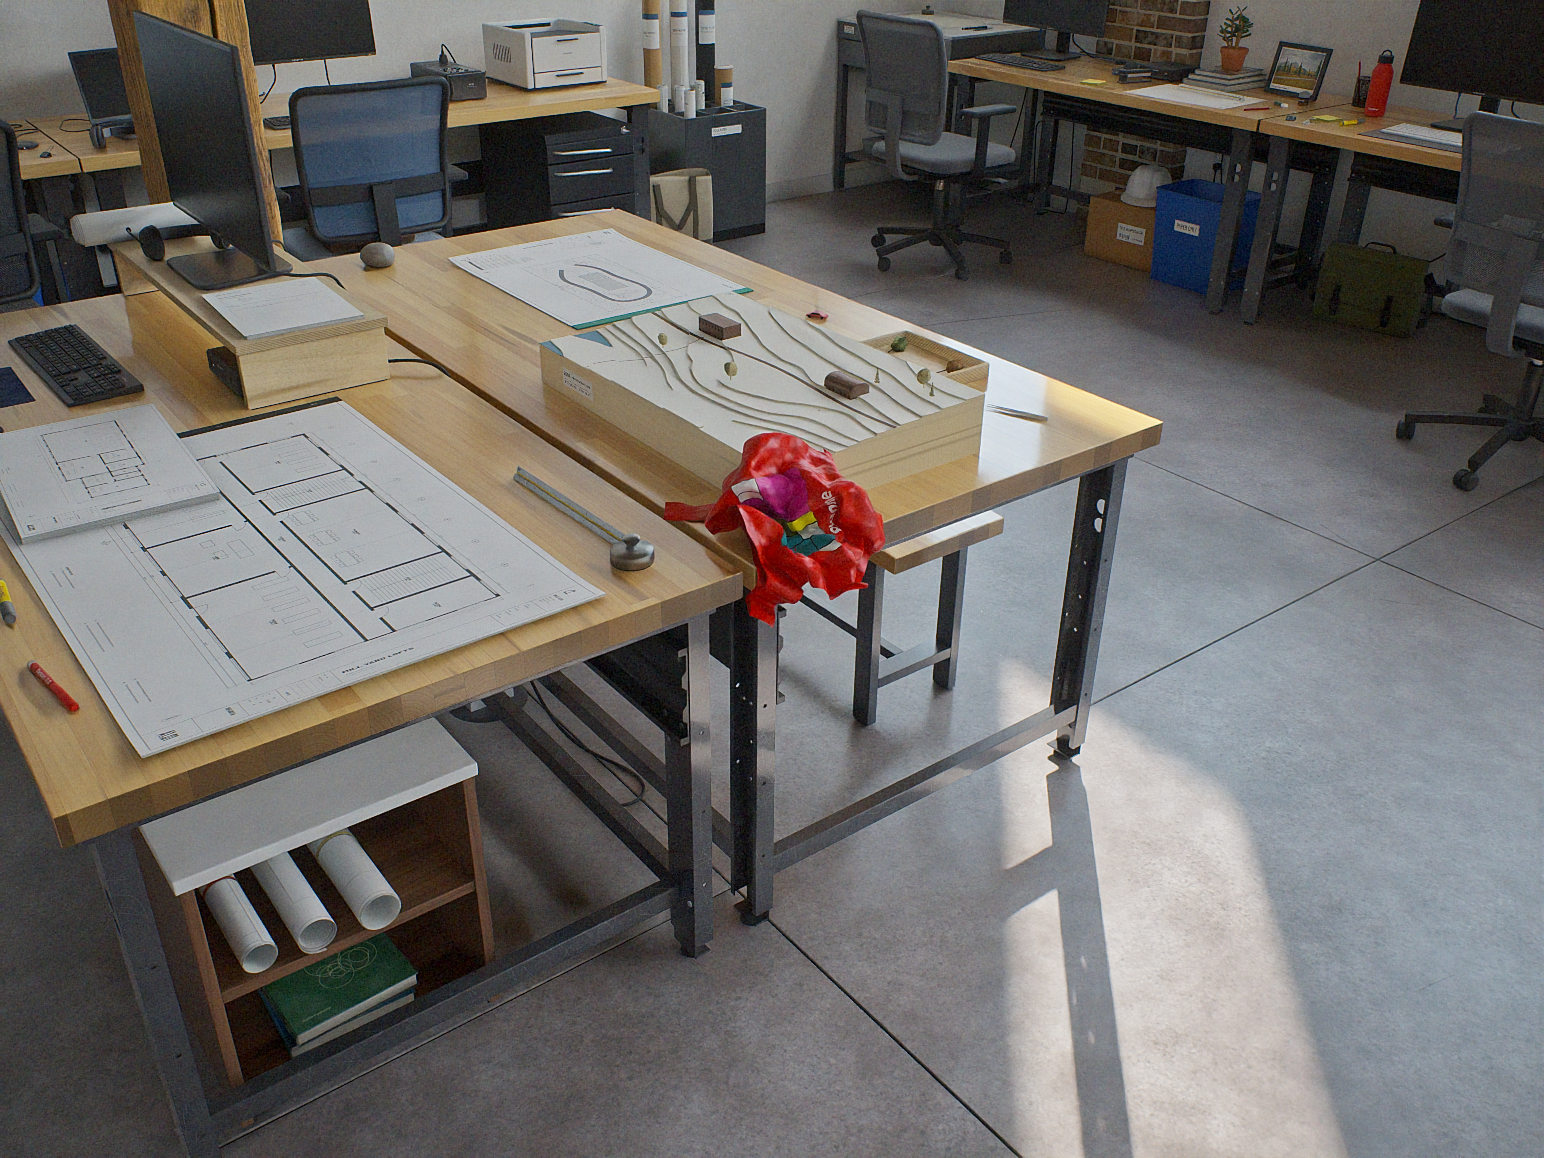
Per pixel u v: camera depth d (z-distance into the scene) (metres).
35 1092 2.037
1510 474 4.030
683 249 3.341
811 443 2.109
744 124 5.991
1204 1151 1.966
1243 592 3.396
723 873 2.474
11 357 2.637
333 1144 1.963
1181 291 5.573
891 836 2.569
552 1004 2.198
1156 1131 1.995
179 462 2.178
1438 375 4.750
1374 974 2.272
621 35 5.963
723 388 2.285
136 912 1.582
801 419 2.178
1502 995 2.234
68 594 1.835
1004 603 3.338
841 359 2.387
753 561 1.941
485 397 2.512
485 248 3.332
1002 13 6.685
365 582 1.870
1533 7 4.480
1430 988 2.246
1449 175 4.999
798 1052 2.117
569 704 2.717
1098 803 2.661
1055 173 6.710
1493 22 4.588
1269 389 4.617
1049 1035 2.151
